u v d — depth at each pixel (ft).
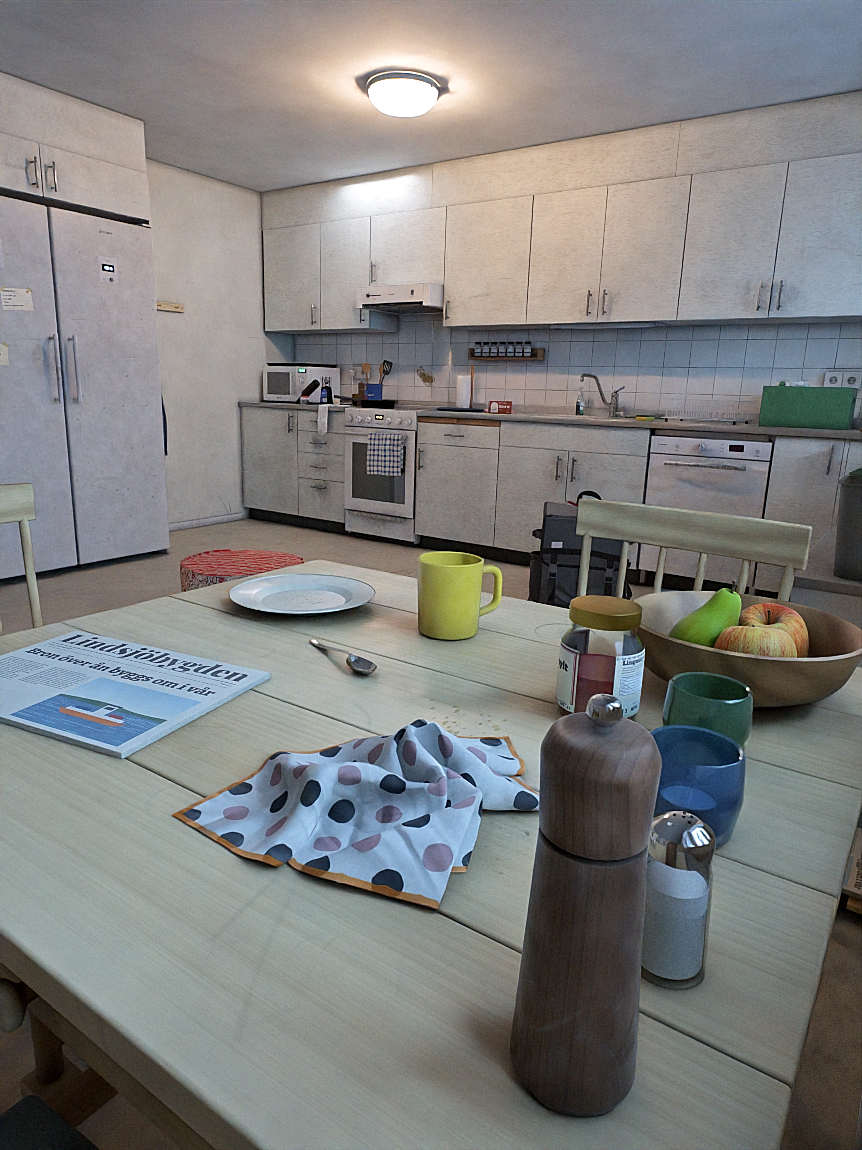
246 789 1.843
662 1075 1.105
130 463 14.030
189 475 17.714
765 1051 1.151
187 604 3.372
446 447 15.363
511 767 1.915
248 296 18.280
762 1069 1.124
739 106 11.844
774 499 11.999
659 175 12.881
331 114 12.715
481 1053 1.133
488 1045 1.147
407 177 15.691
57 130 12.146
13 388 12.076
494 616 3.327
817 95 11.327
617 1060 1.022
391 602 3.497
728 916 1.448
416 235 15.779
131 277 13.436
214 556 10.245
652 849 1.253
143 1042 1.135
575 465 13.828
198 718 2.233
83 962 1.287
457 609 2.943
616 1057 1.020
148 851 1.595
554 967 1.002
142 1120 3.546
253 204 17.953
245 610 3.308
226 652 2.786
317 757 2.011
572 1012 0.999
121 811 1.740
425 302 15.390
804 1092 3.789
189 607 3.328
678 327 14.190
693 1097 1.072
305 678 2.561
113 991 1.227
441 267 15.581
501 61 10.477
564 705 2.251
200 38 10.045
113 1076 1.466
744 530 4.063
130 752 2.003
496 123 12.913
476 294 15.237
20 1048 3.908
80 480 13.271
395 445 15.782
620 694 2.174
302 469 17.784
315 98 12.027
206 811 1.743
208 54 10.528
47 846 1.602
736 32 9.447
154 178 15.748
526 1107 1.049
